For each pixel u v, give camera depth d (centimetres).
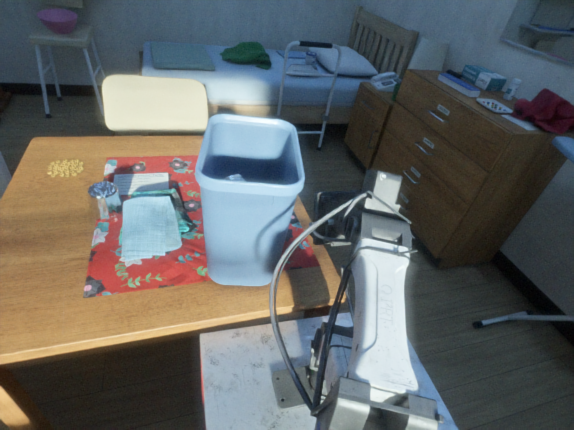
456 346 160.2
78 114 280.8
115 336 64.9
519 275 193.3
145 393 126.1
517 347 164.5
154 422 119.4
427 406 30.6
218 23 301.8
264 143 80.8
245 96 249.5
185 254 82.6
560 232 171.4
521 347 164.8
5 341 61.2
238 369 67.4
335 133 321.1
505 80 187.3
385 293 38.6
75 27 256.6
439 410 66.7
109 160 108.4
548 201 175.7
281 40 326.0
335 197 62.1
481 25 204.2
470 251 195.6
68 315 66.6
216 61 267.5
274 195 58.5
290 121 270.7
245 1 296.9
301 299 77.2
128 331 65.8
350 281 182.1
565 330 172.3
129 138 120.5
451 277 195.0
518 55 184.4
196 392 128.8
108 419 118.1
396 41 272.4
